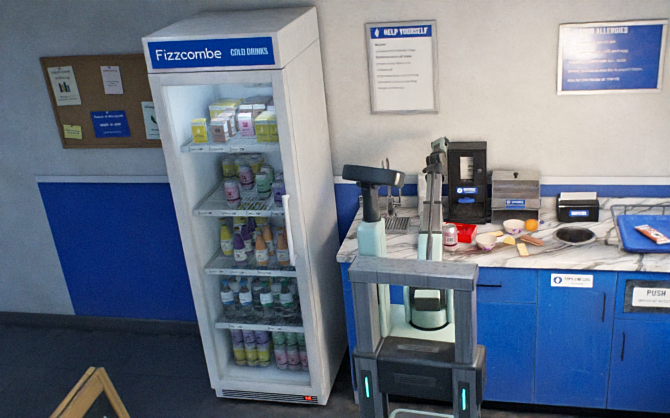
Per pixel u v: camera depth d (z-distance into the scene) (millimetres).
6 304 4741
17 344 4578
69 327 4693
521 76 3400
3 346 4571
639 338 3236
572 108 3413
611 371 3340
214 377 3778
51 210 4329
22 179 4276
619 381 3354
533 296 3258
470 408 2551
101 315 4605
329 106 3668
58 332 4667
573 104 3404
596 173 3524
